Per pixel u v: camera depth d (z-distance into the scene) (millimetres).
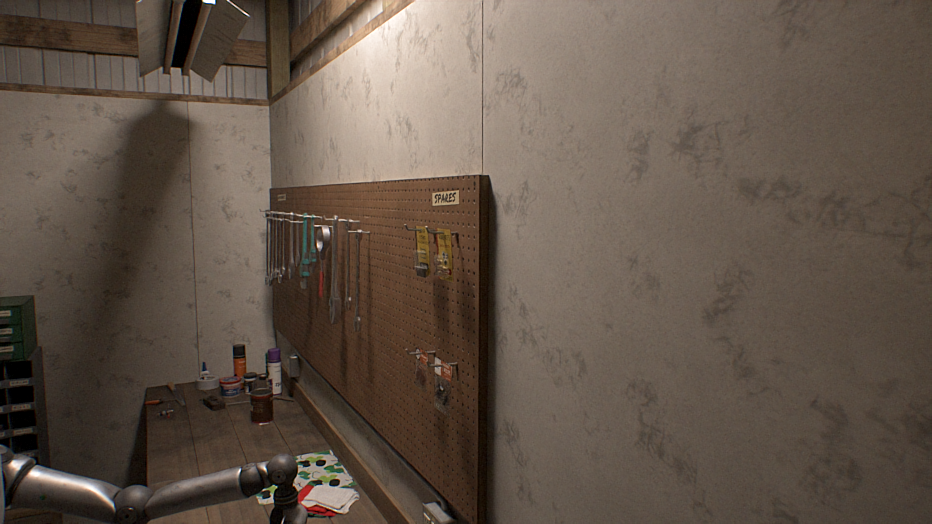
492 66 1252
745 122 730
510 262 1227
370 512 1975
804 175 667
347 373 2206
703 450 810
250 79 3518
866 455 621
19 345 2756
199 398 3094
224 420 2790
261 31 3520
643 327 901
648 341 893
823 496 663
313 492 2048
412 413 1666
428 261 1449
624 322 938
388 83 1779
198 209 3325
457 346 1401
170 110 3218
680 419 844
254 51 3476
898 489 595
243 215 3433
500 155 1242
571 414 1068
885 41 587
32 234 2997
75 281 3097
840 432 644
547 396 1132
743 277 743
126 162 3149
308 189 2600
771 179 703
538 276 1141
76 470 3177
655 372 883
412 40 1610
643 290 898
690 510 834
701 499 816
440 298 1471
